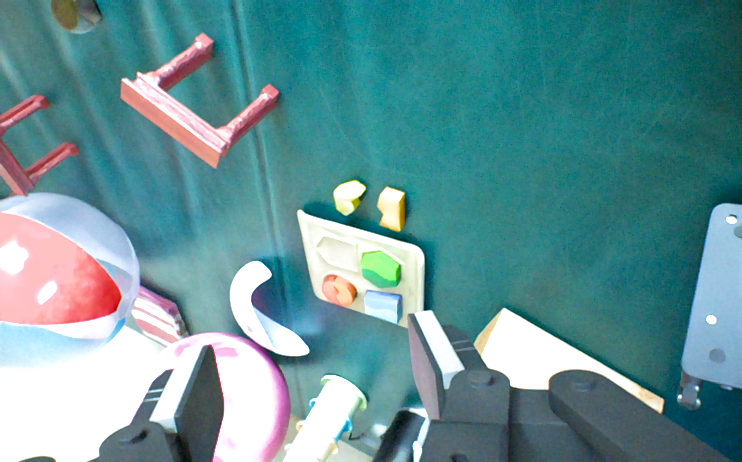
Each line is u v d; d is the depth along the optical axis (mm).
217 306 1103
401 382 941
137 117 780
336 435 1004
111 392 1643
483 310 698
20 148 1039
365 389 1029
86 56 739
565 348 654
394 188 626
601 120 456
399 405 1005
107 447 108
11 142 1039
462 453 86
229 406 948
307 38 544
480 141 527
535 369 632
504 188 551
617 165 477
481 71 478
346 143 616
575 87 448
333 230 706
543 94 465
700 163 441
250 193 772
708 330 429
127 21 657
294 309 951
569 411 103
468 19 453
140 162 862
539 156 507
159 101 549
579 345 656
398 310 756
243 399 963
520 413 111
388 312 759
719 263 432
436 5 458
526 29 435
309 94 592
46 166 895
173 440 116
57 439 1551
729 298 425
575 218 535
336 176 660
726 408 610
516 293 647
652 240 509
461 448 87
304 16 528
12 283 870
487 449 86
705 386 602
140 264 1151
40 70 821
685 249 500
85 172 980
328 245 734
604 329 618
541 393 116
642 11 388
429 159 572
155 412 120
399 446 939
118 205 1005
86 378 1672
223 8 569
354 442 1255
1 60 860
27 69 837
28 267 880
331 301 802
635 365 633
